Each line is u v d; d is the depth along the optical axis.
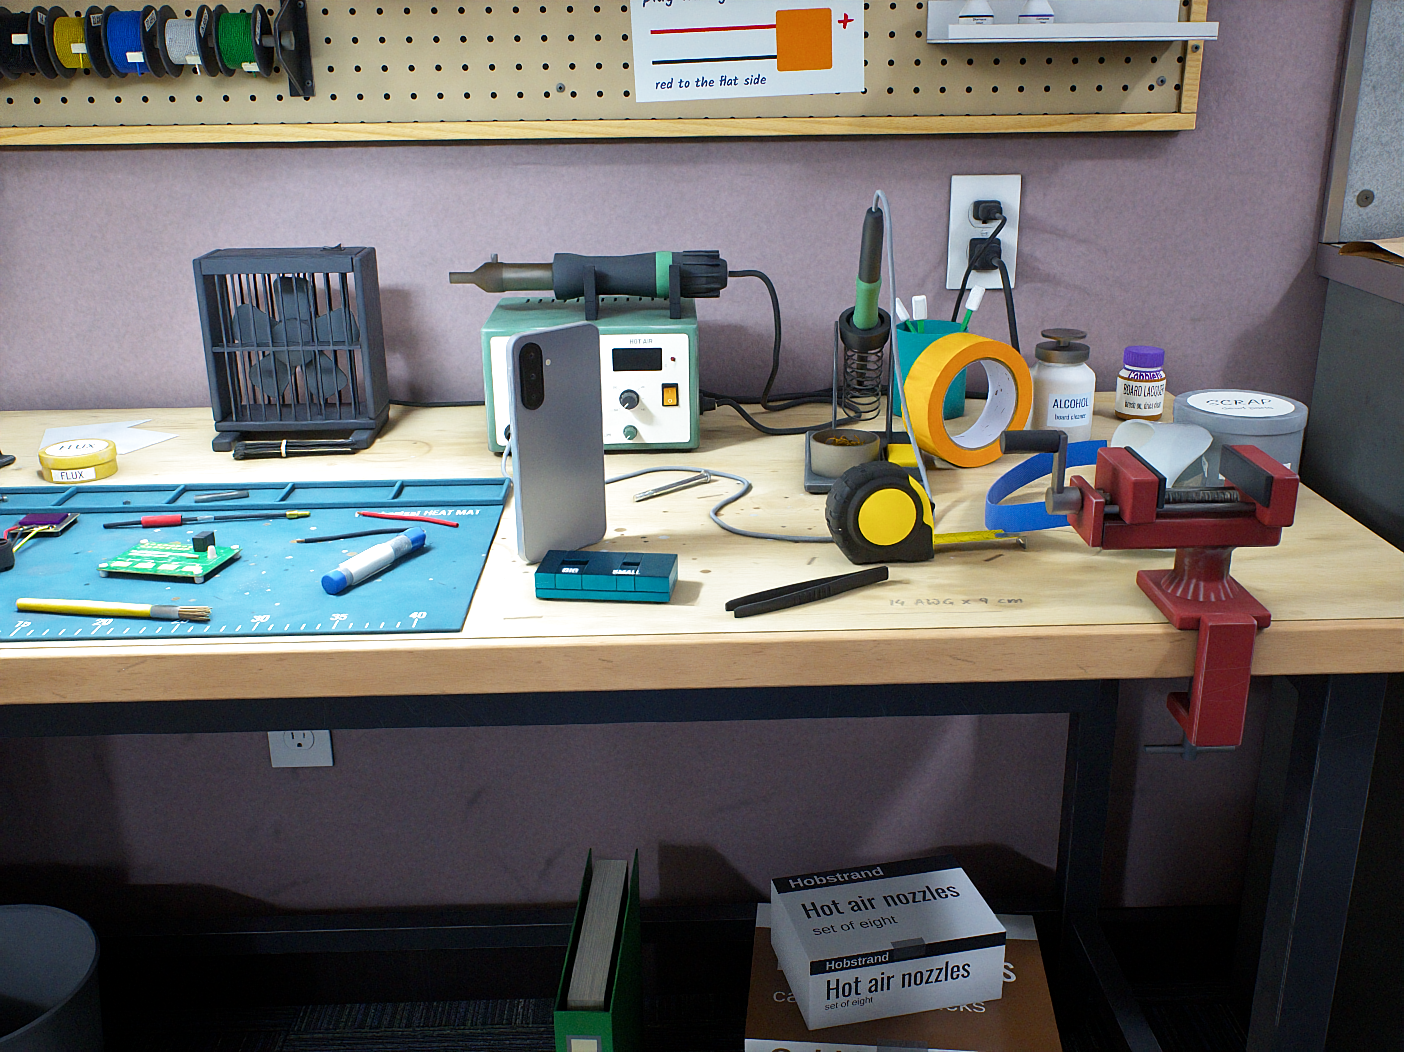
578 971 1.264
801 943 1.308
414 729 1.547
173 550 0.971
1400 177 1.366
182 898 1.611
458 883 1.616
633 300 1.302
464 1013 1.636
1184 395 1.102
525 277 1.212
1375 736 0.909
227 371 1.243
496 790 1.576
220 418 1.258
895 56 1.299
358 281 1.219
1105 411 1.348
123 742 1.541
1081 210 1.376
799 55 1.296
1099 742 1.461
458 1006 1.648
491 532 1.020
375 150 1.336
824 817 1.602
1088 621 0.859
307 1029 1.612
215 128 1.296
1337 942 0.964
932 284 1.397
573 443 0.964
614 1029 1.220
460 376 1.413
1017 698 0.897
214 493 1.098
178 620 0.868
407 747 1.554
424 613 0.874
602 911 1.351
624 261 1.212
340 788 1.569
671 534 1.021
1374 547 0.979
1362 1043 1.341
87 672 0.832
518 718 0.891
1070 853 1.506
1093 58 1.305
